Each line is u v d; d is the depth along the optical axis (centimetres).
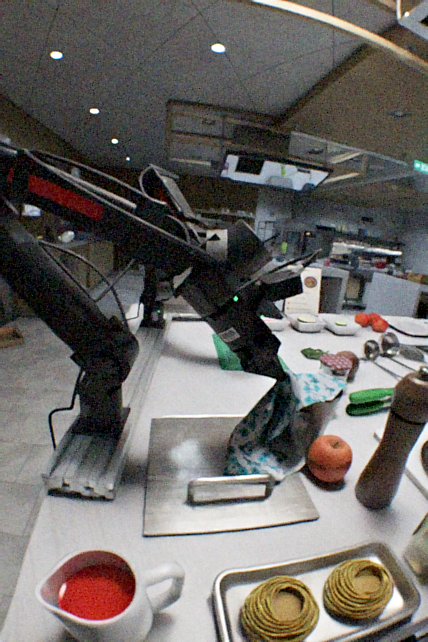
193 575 24.0
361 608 18.0
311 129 287.3
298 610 18.6
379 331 108.8
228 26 146.0
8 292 316.3
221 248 31.5
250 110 283.1
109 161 592.8
